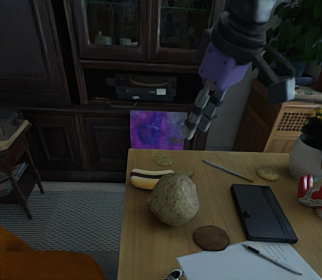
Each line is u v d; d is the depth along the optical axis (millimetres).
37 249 1466
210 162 822
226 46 276
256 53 283
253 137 1892
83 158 1860
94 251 1479
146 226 598
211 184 743
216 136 2267
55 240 1524
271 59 1631
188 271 509
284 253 559
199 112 350
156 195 541
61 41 1424
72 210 1732
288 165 853
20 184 1657
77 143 1759
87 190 1918
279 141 1677
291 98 283
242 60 285
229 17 297
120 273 496
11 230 1564
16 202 1522
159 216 554
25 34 1334
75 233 1576
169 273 503
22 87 1518
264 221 606
